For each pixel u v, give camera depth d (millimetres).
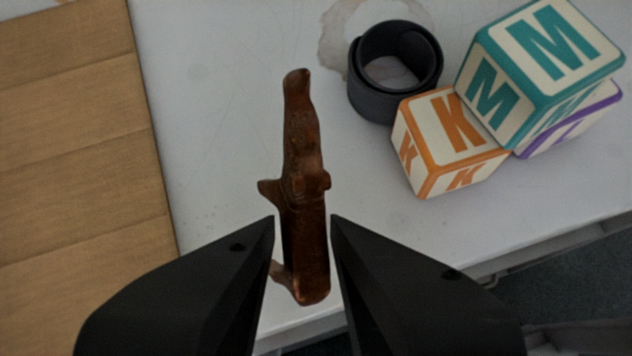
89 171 228
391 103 213
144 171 227
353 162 228
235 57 256
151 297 78
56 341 197
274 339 540
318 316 211
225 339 108
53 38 261
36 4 278
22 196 224
